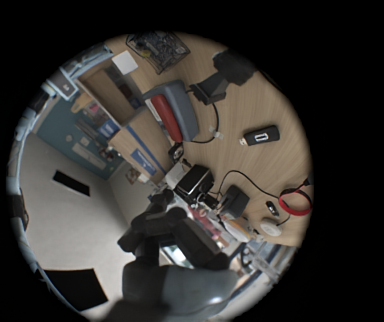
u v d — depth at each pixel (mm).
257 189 159
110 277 903
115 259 1308
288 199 78
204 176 288
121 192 3490
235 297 662
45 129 1335
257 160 116
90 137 2494
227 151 172
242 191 223
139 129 1548
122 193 3439
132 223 97
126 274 57
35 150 1028
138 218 101
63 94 161
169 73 96
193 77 83
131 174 3644
